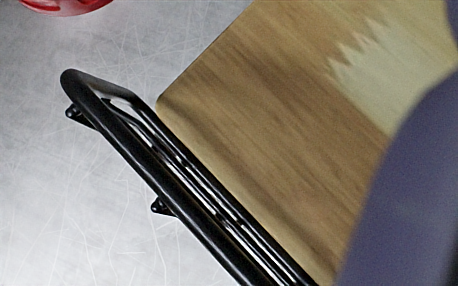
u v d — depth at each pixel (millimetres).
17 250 210
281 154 173
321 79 174
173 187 109
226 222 155
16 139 217
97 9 219
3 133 218
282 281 150
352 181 168
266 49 178
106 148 210
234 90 178
